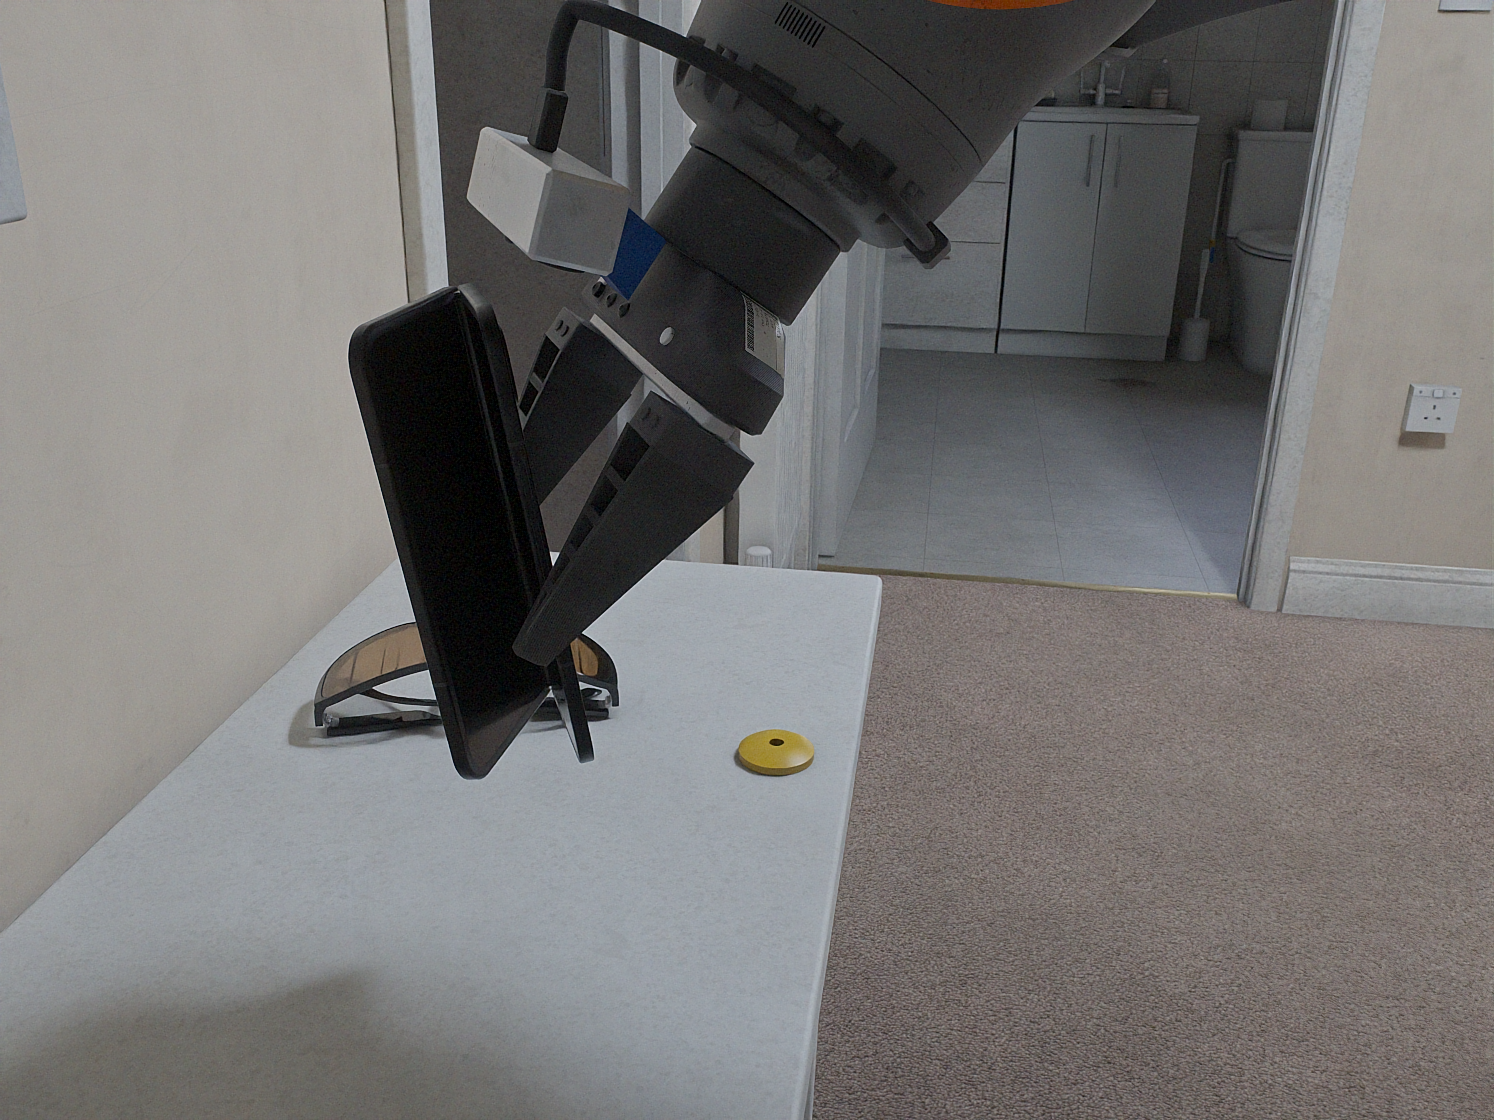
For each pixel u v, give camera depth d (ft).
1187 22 1.575
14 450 1.793
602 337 1.565
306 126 2.528
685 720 2.269
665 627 2.611
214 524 2.306
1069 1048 5.268
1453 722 7.766
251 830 1.949
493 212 1.348
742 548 7.835
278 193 2.442
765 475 7.646
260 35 2.340
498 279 7.240
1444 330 8.390
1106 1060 5.211
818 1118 4.917
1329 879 6.329
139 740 2.130
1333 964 5.759
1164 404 14.086
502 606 1.563
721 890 1.831
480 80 6.864
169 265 2.118
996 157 15.138
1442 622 9.019
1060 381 14.917
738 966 1.686
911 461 12.172
